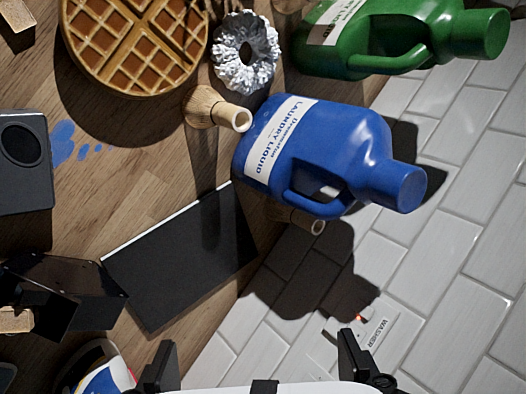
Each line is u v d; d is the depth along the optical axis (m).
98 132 0.504
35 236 0.500
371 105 0.783
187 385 0.713
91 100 0.487
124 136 0.525
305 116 0.549
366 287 0.600
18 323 0.406
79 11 0.415
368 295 0.579
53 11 0.433
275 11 0.595
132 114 0.521
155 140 0.551
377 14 0.515
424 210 0.604
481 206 0.555
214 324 0.733
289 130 0.555
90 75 0.443
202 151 0.600
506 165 0.561
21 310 0.405
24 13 0.410
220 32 0.531
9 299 0.414
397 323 0.546
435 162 0.633
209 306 0.711
